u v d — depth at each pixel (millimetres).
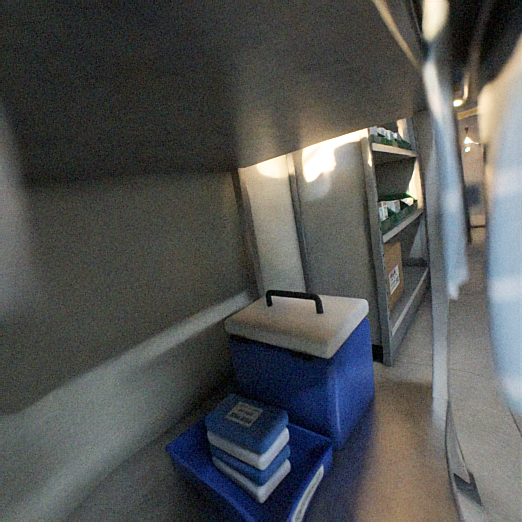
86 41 175
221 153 641
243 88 313
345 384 563
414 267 1831
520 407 165
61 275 578
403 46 261
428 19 163
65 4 152
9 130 282
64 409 560
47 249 558
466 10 211
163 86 270
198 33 194
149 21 169
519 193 148
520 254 152
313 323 597
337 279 1204
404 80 356
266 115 427
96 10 155
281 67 277
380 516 439
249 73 278
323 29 214
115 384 651
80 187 614
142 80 247
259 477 466
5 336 497
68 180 594
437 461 500
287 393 610
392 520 436
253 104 370
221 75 272
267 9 179
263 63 262
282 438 511
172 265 783
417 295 1535
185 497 512
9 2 156
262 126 484
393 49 263
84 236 618
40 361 534
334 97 398
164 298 761
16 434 513
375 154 1185
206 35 199
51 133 311
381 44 250
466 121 3097
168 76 251
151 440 707
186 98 310
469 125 3087
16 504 529
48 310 553
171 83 267
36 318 534
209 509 484
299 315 650
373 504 450
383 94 412
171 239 783
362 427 605
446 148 162
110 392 640
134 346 693
